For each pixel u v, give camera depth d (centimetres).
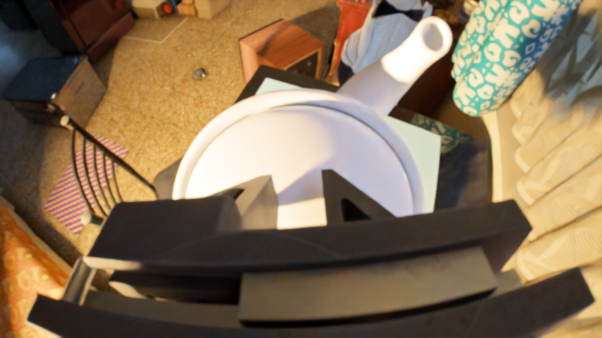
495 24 44.2
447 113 107.0
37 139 141.7
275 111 11.3
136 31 198.0
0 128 145.7
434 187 54.6
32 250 80.5
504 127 62.3
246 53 138.0
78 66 128.4
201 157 11.8
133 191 128.9
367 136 11.3
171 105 156.9
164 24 201.5
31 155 135.3
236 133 11.2
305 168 10.6
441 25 10.2
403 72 11.8
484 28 51.8
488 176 60.9
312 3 219.9
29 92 118.7
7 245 73.7
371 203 7.8
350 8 90.1
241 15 206.5
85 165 49.7
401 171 11.7
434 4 94.0
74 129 49.5
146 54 181.5
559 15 32.4
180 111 154.8
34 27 213.8
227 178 11.0
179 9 203.3
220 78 168.6
